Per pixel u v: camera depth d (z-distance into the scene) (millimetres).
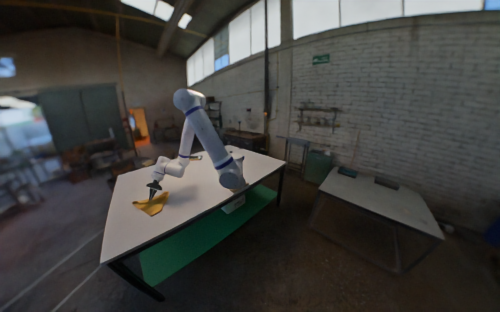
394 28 969
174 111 6480
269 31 2481
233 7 2685
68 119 2960
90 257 809
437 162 1051
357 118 1826
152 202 813
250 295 789
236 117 4151
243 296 781
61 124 2799
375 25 1147
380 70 1353
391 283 642
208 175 1302
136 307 572
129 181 1108
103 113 3937
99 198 1750
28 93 1753
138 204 803
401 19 885
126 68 4148
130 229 587
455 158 863
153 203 809
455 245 644
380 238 1101
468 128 694
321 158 2114
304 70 2232
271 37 2508
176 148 5087
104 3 1827
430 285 480
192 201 901
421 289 492
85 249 864
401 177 1473
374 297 596
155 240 586
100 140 3819
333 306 629
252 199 1742
